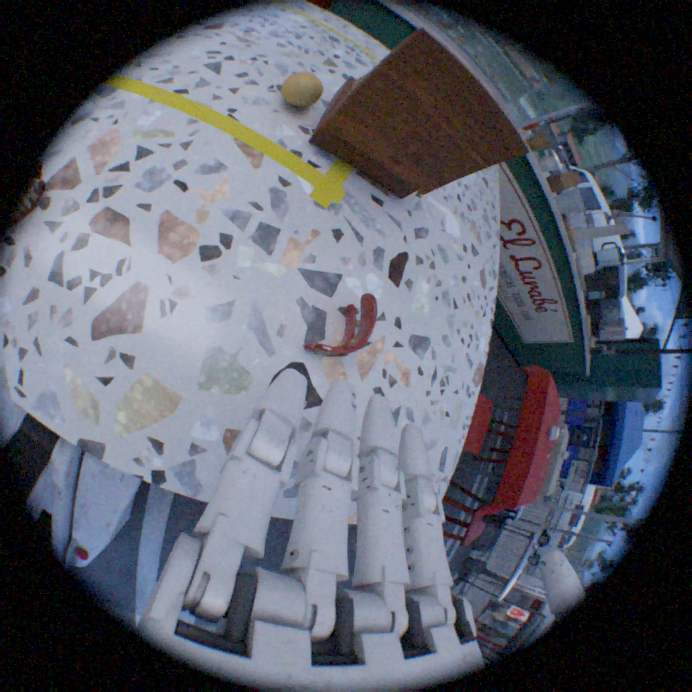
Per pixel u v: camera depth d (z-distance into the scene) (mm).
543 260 1057
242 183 165
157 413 135
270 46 158
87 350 108
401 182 230
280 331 185
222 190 157
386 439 86
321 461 62
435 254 288
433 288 282
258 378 175
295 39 176
